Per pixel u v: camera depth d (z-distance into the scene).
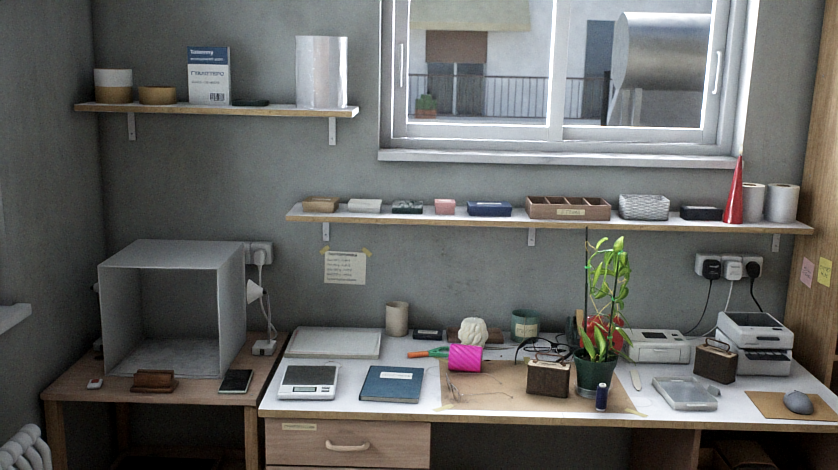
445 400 2.145
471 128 2.647
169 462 2.654
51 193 2.251
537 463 2.803
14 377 2.073
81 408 2.486
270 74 2.520
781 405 2.155
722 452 2.314
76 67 2.389
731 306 2.665
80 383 2.251
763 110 2.520
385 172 2.583
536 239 2.624
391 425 2.089
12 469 1.844
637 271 2.643
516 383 2.265
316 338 2.535
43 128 2.194
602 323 2.383
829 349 2.357
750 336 2.326
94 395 2.179
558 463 2.802
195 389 2.229
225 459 2.686
